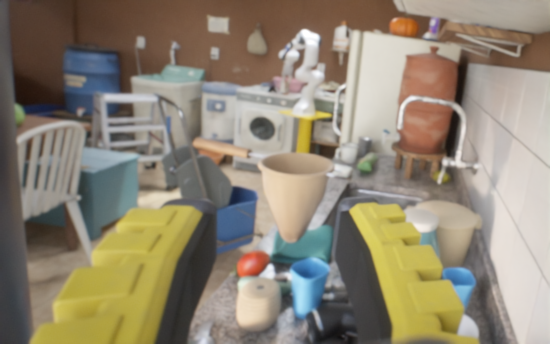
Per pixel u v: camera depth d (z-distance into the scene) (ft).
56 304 0.207
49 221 7.247
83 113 12.292
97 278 0.227
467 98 5.629
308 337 2.182
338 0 13.073
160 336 0.207
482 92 4.380
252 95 11.763
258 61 13.486
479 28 2.675
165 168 6.567
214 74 13.573
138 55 13.419
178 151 6.673
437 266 0.307
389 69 6.258
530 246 2.065
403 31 6.512
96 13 13.112
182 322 0.239
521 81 2.752
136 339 0.198
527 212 2.201
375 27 13.267
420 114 5.053
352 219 0.362
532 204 2.136
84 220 7.245
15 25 13.177
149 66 13.501
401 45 6.179
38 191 5.432
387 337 0.237
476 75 5.038
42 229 7.439
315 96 11.899
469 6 1.858
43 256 6.651
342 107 11.994
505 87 3.240
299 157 1.897
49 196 5.662
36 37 13.268
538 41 2.552
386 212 0.373
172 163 6.640
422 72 4.955
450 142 7.389
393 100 6.364
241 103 11.840
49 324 0.193
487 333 2.446
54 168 5.576
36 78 13.568
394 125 6.451
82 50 11.899
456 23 2.668
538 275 1.886
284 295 2.494
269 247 3.055
